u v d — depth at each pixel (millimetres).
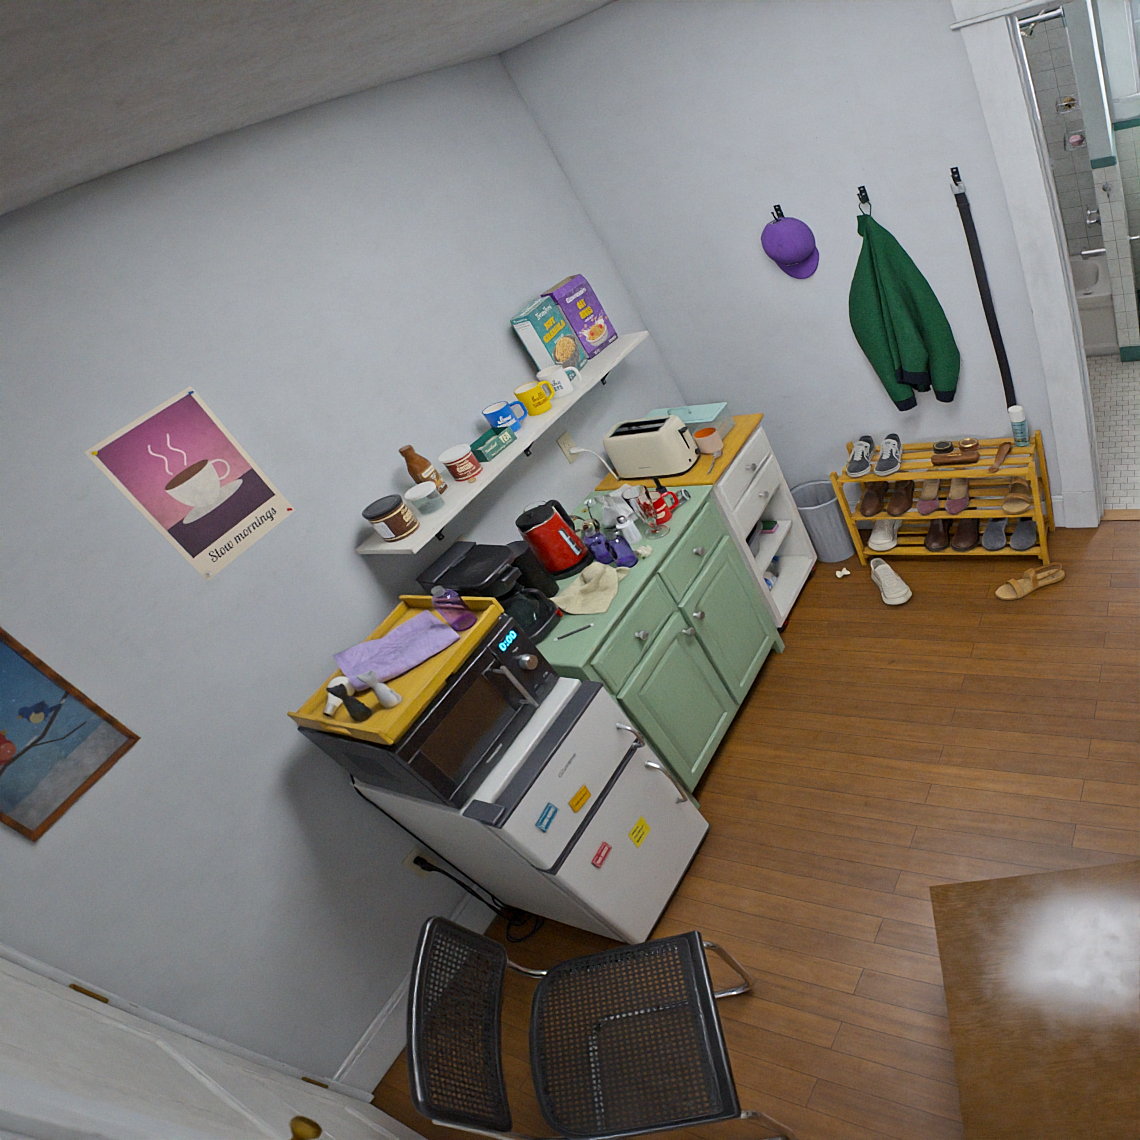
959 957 1421
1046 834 1965
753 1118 1354
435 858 2258
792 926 2037
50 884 1432
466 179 2313
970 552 2905
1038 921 1416
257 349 1809
